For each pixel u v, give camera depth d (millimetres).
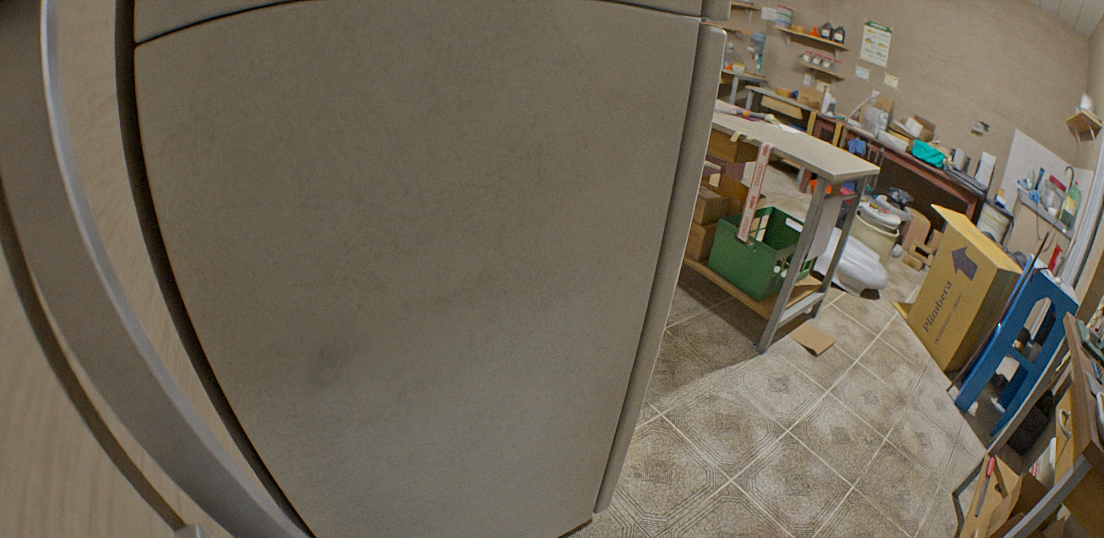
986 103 2275
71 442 88
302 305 374
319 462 474
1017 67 1836
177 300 317
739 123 1691
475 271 477
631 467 1269
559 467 813
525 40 369
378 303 425
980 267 1462
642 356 772
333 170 333
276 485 507
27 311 73
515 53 372
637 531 1088
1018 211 1859
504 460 695
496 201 447
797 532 1066
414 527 657
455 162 399
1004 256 1491
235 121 259
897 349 1835
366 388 466
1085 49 1026
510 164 434
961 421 1404
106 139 166
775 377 1635
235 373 356
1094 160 1060
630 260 616
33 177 61
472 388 566
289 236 336
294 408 419
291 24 247
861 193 1629
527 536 918
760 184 1503
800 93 3562
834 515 1103
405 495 600
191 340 337
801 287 1893
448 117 371
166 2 167
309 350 400
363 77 307
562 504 919
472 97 373
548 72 401
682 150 577
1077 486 316
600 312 637
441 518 686
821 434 1390
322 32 266
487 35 347
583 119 454
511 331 554
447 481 640
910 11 2566
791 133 1746
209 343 325
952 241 1672
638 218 582
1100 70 799
